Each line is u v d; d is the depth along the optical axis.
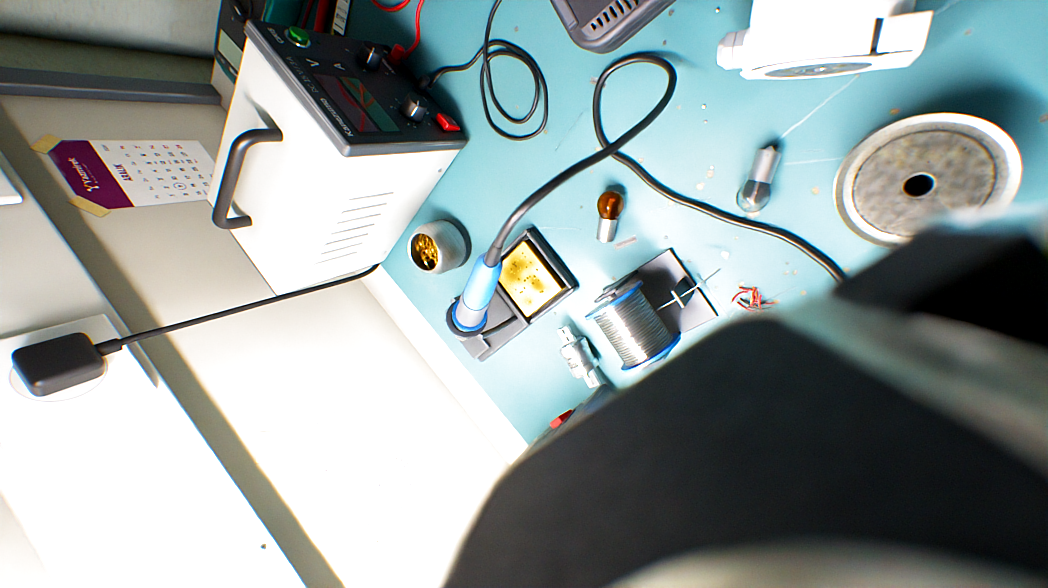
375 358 0.548
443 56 0.434
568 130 0.392
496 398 0.541
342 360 0.521
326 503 0.421
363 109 0.361
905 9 0.222
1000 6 0.245
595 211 0.402
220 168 0.428
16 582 0.293
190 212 0.523
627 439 0.075
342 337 0.540
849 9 0.220
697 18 0.317
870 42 0.222
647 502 0.056
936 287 0.053
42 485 0.303
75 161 0.481
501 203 0.451
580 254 0.423
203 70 0.735
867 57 0.229
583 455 0.082
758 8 0.251
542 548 0.063
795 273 0.336
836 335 0.059
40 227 0.395
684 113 0.340
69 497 0.306
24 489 0.297
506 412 0.539
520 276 0.442
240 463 0.401
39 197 0.440
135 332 0.416
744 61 0.272
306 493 0.416
